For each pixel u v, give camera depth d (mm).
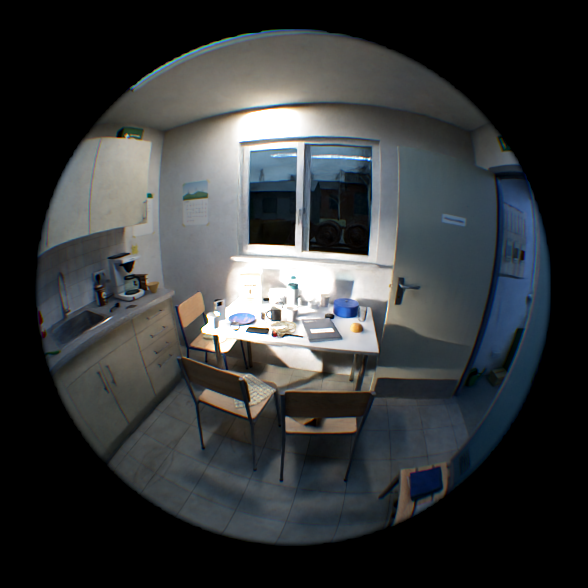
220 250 2160
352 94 1338
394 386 1816
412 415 1634
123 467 848
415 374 1739
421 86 886
